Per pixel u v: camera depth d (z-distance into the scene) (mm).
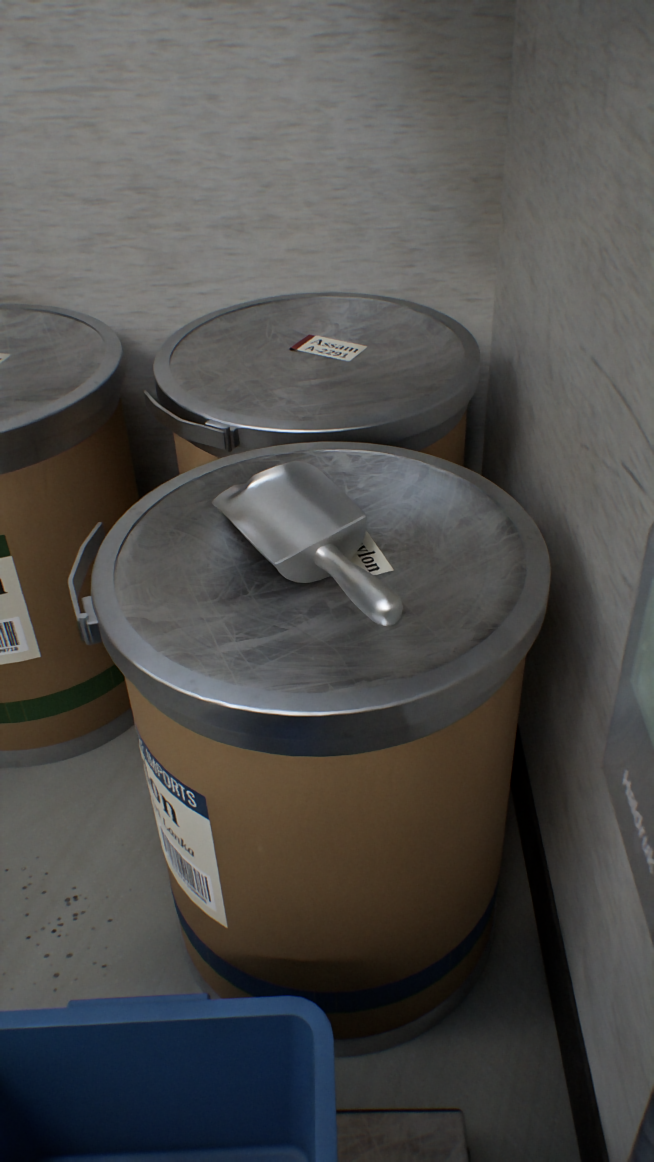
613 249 792
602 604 852
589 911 929
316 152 1312
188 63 1247
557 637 1043
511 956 1147
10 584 1219
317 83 1260
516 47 1211
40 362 1248
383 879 877
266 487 957
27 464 1141
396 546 898
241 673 762
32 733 1373
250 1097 858
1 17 1217
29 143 1306
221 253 1395
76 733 1401
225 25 1221
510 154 1270
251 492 961
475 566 869
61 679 1336
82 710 1385
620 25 760
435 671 750
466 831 904
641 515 731
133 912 1211
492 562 873
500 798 951
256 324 1325
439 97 1270
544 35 1043
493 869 1026
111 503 1278
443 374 1173
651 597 370
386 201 1351
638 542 740
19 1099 847
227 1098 858
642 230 714
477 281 1420
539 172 1084
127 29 1224
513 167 1249
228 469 1009
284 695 735
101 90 1266
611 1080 863
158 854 1279
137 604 834
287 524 910
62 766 1408
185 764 833
